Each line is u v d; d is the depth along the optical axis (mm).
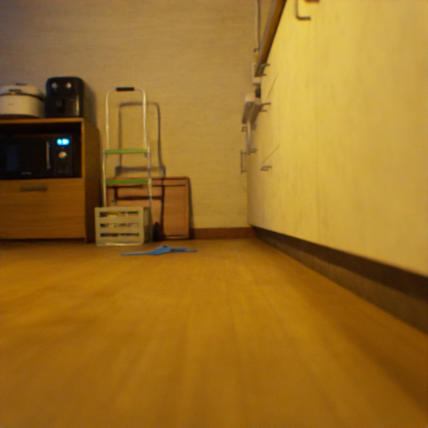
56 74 3407
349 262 1010
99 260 1855
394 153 587
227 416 399
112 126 3400
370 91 672
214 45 3381
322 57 963
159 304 909
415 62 521
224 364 537
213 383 478
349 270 1011
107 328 722
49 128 3189
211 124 3384
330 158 913
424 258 508
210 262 1691
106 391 461
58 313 843
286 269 1435
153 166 3395
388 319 745
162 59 3389
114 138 3400
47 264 1737
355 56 740
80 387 474
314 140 1056
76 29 3402
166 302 929
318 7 990
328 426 376
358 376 489
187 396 445
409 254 547
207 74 3383
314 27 1034
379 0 629
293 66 1314
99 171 3364
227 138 3382
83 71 3402
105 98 3400
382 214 634
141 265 1636
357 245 749
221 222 3387
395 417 390
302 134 1199
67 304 928
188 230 3264
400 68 563
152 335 674
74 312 849
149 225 3094
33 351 605
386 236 620
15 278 1348
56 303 942
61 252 2324
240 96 3379
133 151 3086
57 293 1066
